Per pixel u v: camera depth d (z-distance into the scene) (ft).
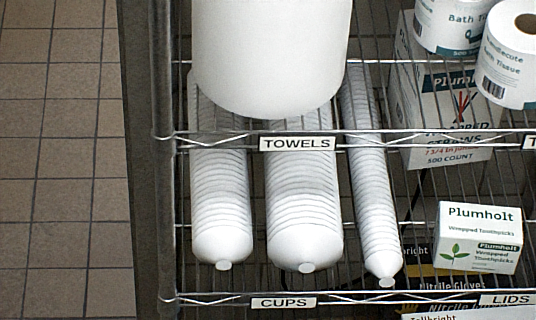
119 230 10.813
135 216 7.629
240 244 5.787
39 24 12.648
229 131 5.029
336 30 4.879
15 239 10.698
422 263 7.306
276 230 5.752
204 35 4.922
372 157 6.243
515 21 5.083
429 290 5.903
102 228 10.821
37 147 11.460
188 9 6.465
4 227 10.786
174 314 5.876
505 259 5.897
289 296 5.854
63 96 11.937
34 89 11.989
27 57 12.299
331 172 6.017
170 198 5.274
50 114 11.762
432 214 7.802
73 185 11.153
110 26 12.667
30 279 10.408
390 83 6.537
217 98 5.094
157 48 4.629
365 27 6.615
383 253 5.818
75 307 10.227
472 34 5.288
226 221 5.777
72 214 10.918
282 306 5.906
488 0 5.171
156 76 4.738
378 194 6.070
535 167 7.383
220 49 4.884
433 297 7.140
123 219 10.901
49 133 11.589
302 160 5.963
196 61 5.116
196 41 5.033
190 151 6.240
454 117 6.195
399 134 6.488
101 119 11.742
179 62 5.307
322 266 5.834
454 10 5.189
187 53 6.695
